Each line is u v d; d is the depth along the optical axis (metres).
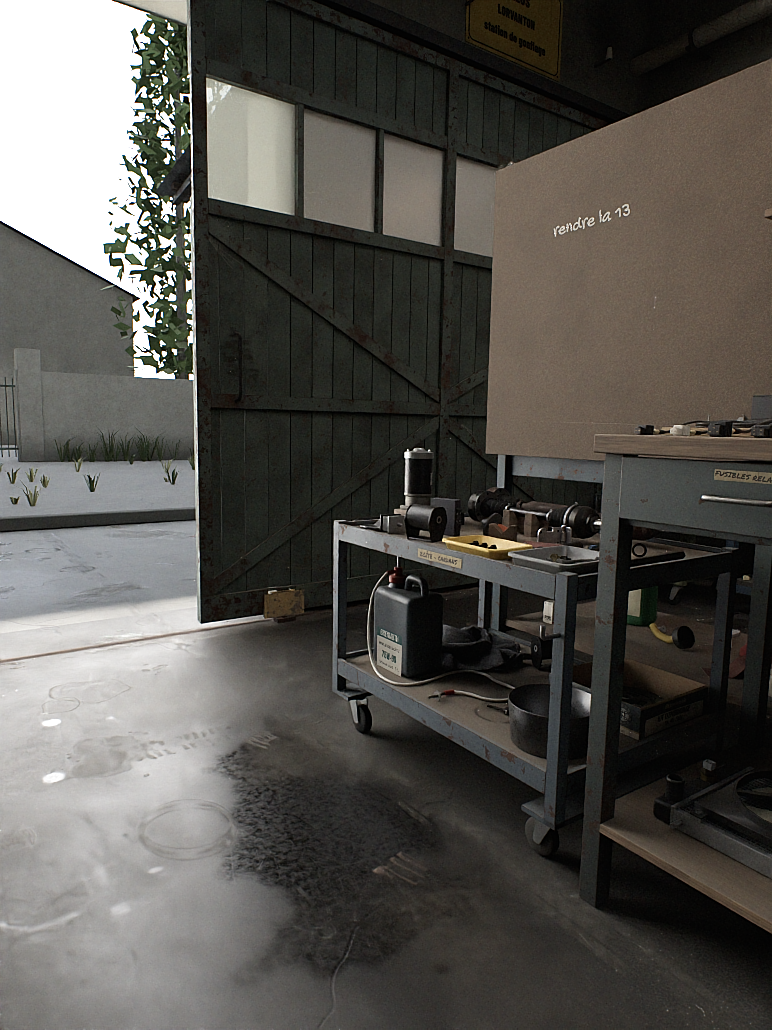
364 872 1.396
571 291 2.055
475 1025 1.043
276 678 2.452
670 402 1.814
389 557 3.539
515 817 1.604
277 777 1.765
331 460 3.278
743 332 1.648
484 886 1.360
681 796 1.286
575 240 2.032
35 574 4.027
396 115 3.258
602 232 1.954
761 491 0.997
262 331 3.005
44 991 1.090
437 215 3.471
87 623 3.074
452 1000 1.088
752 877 1.135
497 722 1.631
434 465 3.636
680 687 1.749
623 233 1.899
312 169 3.060
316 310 3.123
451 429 3.652
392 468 3.484
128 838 1.495
